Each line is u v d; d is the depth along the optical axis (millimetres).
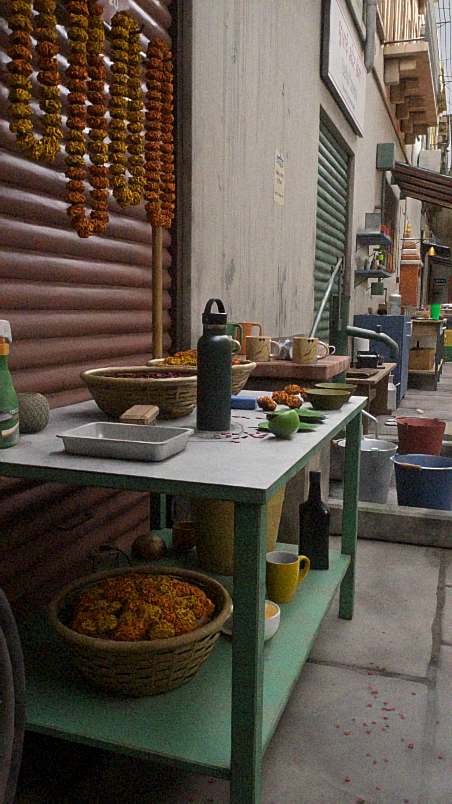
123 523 2225
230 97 2781
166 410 1466
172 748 1087
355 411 1725
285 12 3488
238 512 964
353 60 5127
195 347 2578
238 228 2979
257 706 1003
